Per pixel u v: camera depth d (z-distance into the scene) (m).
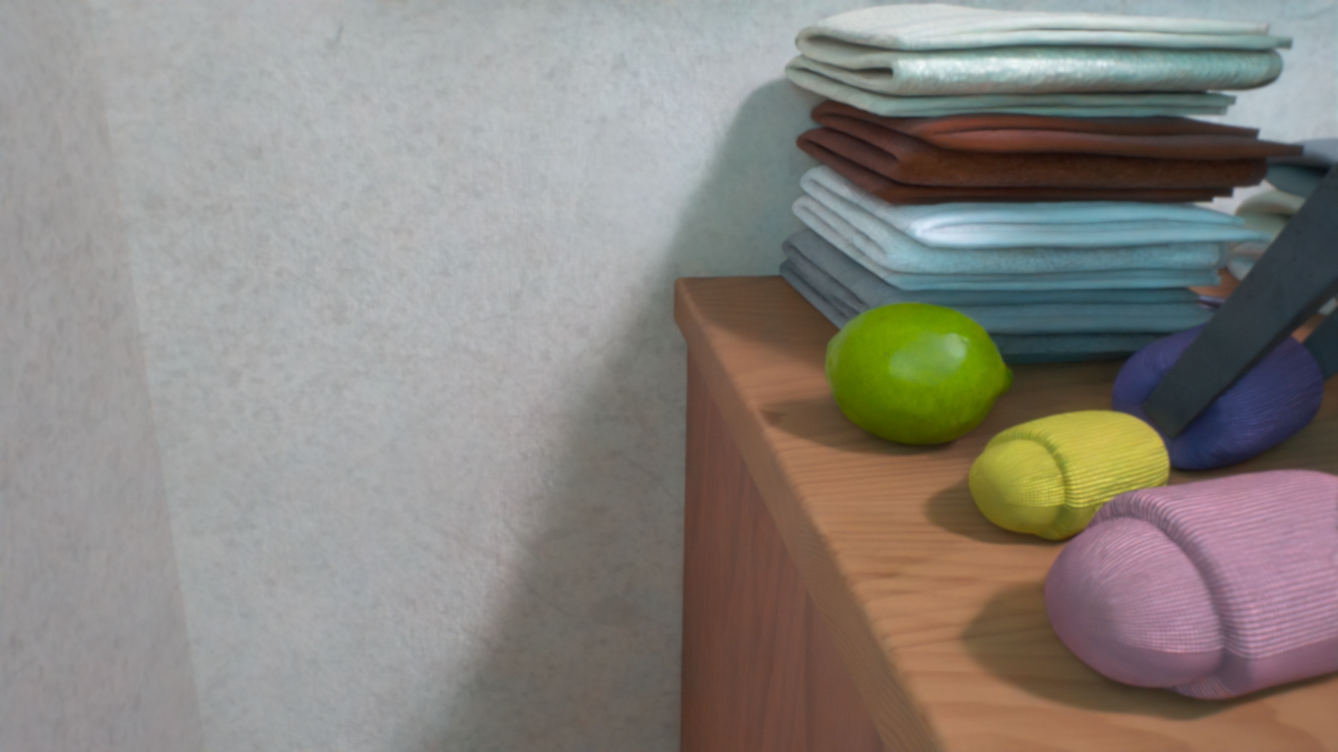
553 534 0.748
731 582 0.570
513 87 0.647
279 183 0.648
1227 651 0.255
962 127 0.466
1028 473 0.342
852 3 0.656
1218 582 0.254
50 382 0.540
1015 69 0.449
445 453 0.718
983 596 0.322
